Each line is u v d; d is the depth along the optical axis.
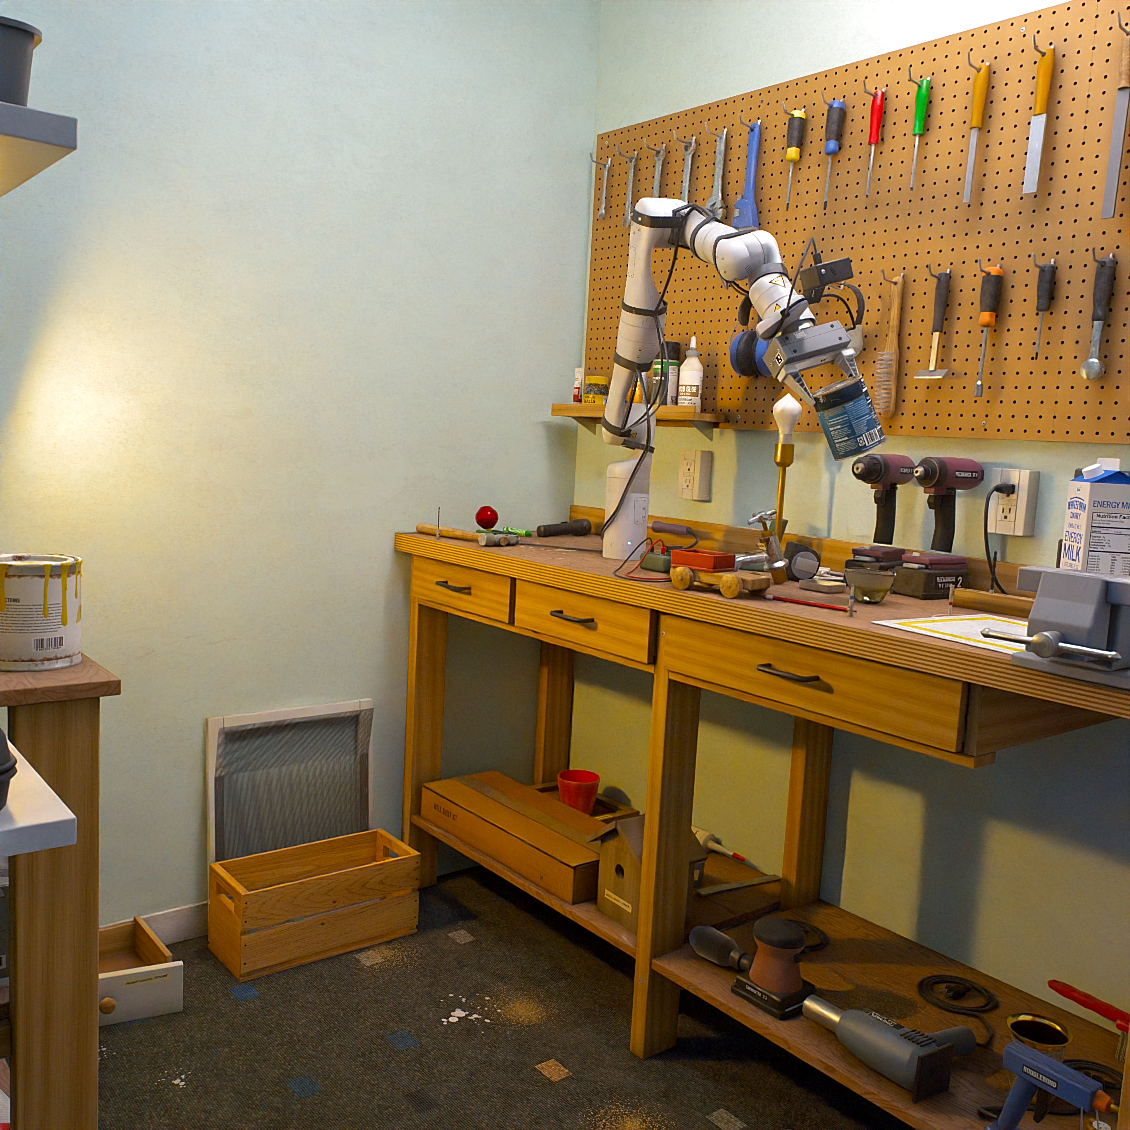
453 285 2.606
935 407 2.036
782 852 2.390
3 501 2.048
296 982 2.225
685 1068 1.995
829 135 2.164
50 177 2.030
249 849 2.410
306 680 2.492
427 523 2.644
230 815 2.416
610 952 2.430
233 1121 1.774
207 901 2.400
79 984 1.250
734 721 2.490
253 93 2.248
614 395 2.225
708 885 2.338
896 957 2.051
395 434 2.558
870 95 2.127
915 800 2.121
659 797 1.956
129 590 2.216
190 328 2.227
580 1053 2.025
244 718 2.388
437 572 2.494
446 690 2.741
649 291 2.107
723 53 2.455
